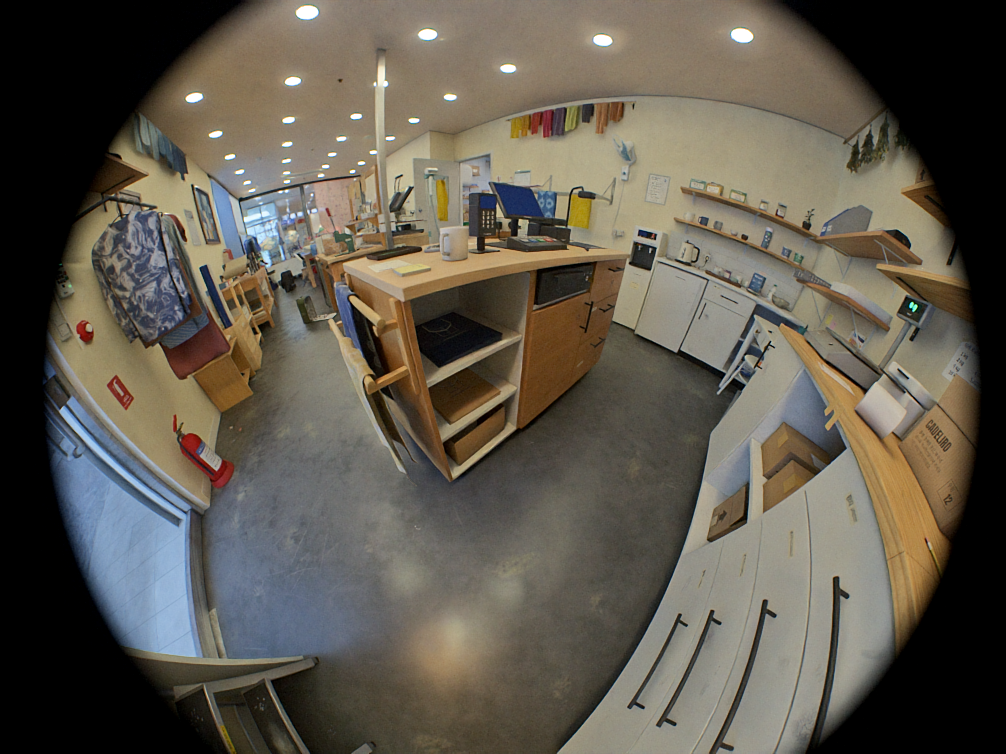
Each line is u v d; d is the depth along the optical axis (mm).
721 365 1749
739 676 127
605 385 1644
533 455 1175
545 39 680
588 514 935
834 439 399
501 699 384
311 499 851
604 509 951
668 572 702
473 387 997
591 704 355
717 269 1529
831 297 593
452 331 827
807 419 481
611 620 589
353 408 1338
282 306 3011
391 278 462
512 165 2626
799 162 627
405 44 625
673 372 1845
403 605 606
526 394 1050
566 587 700
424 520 880
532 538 854
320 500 859
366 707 285
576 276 834
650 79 891
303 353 1821
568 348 1163
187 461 585
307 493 869
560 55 852
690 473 1075
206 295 1072
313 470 970
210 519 577
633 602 631
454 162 3104
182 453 528
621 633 546
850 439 188
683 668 246
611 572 734
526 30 597
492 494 1001
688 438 1271
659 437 1280
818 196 657
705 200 1467
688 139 1215
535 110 1920
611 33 505
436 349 728
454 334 810
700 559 540
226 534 568
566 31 570
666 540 812
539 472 1100
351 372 599
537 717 333
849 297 388
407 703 333
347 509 857
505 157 2609
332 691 290
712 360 1800
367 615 547
